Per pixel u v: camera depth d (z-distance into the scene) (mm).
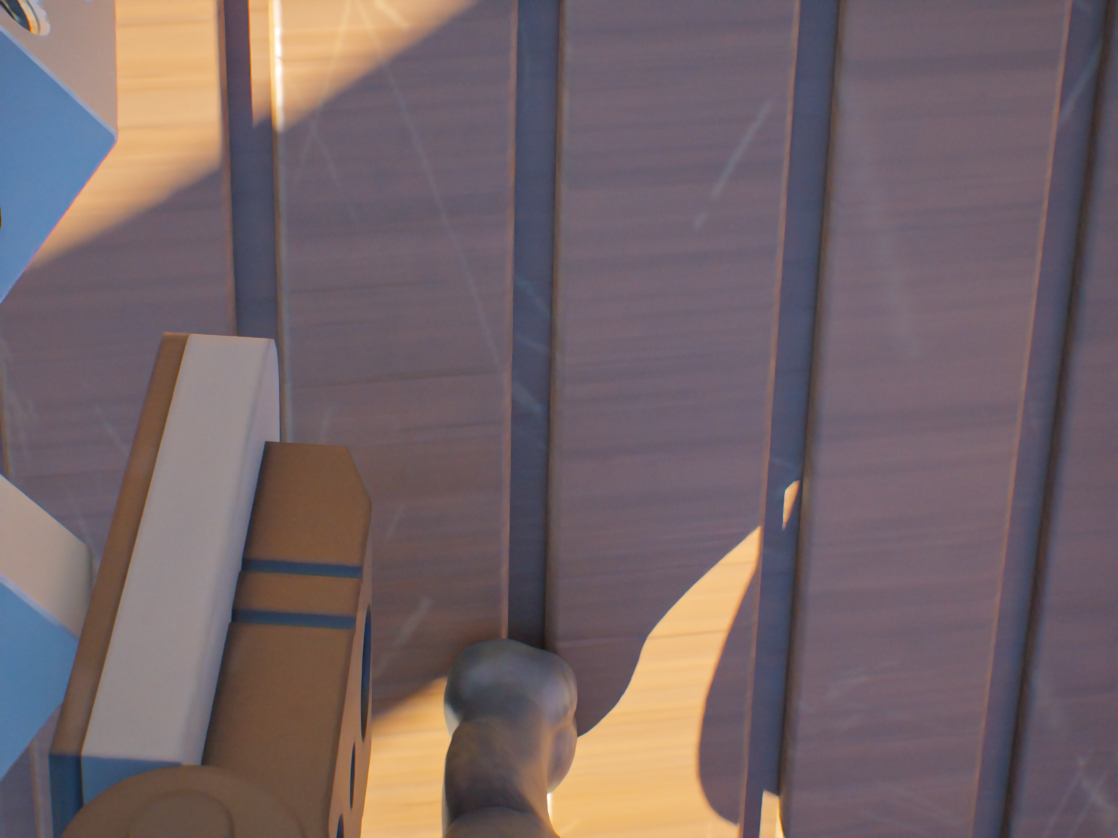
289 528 145
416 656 256
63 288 231
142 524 137
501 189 234
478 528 250
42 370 234
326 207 232
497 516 250
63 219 228
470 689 251
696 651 261
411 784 263
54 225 168
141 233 230
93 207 228
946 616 265
